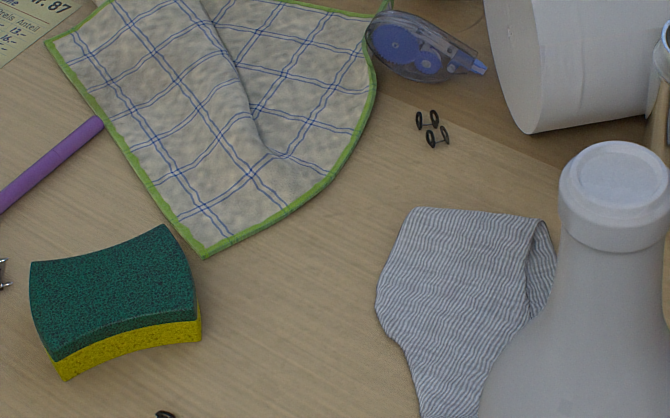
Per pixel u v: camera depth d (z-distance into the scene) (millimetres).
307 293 727
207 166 796
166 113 838
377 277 731
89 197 795
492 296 705
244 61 870
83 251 763
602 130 803
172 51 865
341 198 778
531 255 728
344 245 751
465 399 662
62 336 681
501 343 682
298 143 809
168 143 818
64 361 684
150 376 693
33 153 828
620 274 380
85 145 829
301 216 770
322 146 805
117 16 902
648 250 376
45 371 701
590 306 392
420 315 702
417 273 724
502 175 781
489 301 703
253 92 847
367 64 835
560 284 400
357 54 866
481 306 701
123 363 701
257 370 691
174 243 724
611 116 766
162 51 869
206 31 872
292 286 731
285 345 702
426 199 772
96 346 691
